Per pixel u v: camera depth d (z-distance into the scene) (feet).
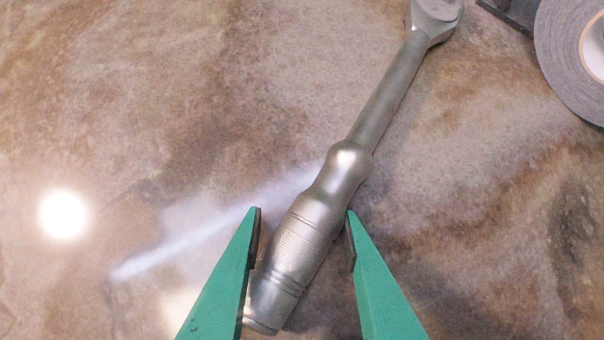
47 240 0.492
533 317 0.516
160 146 0.563
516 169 0.606
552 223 0.578
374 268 0.390
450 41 0.688
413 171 0.585
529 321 0.513
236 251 0.403
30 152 0.536
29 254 0.480
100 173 0.539
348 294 0.515
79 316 0.460
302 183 0.563
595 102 0.598
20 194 0.510
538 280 0.539
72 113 0.568
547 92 0.680
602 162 0.638
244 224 0.457
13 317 0.445
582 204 0.598
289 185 0.561
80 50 0.613
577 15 0.523
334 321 0.500
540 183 0.602
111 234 0.510
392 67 0.571
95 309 0.468
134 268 0.497
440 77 0.653
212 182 0.552
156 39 0.630
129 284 0.488
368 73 0.639
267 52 0.636
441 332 0.503
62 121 0.561
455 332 0.503
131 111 0.578
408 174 0.583
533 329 0.509
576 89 0.621
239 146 0.574
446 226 0.560
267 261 0.446
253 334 0.484
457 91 0.647
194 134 0.574
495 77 0.671
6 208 0.499
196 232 0.525
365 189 0.569
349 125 0.602
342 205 0.486
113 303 0.475
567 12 0.534
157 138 0.567
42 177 0.525
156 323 0.474
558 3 0.537
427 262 0.538
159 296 0.488
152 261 0.504
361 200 0.562
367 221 0.552
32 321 0.447
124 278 0.490
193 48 0.628
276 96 0.608
